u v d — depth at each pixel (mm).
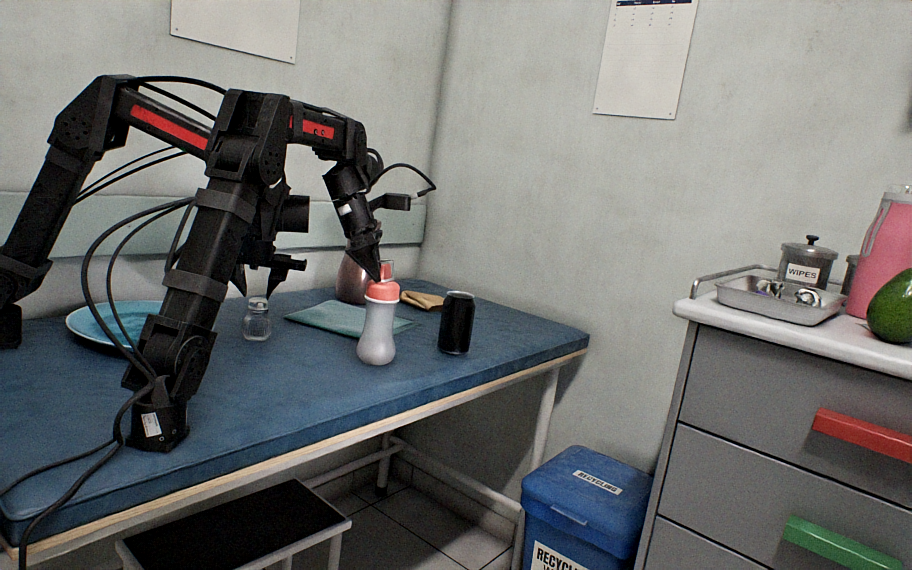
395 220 1789
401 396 1000
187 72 1238
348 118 972
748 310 914
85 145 884
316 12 1439
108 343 954
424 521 1828
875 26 1152
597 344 1560
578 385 1603
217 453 749
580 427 1607
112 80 870
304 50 1437
